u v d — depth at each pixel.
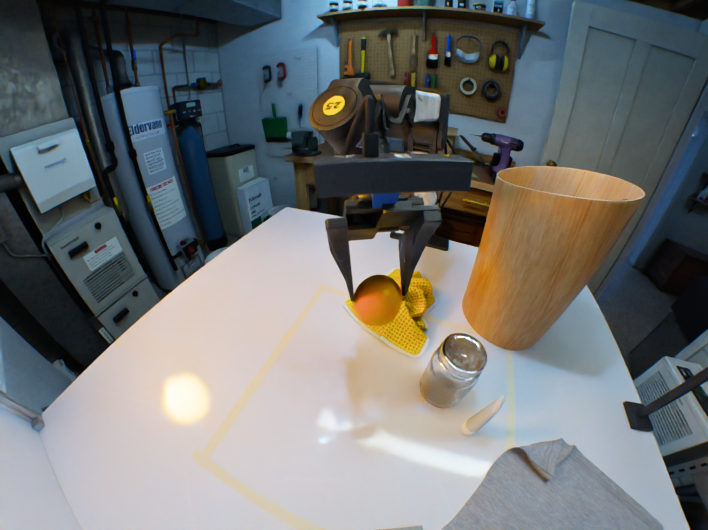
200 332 0.463
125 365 0.373
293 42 1.422
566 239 0.257
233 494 0.234
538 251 0.296
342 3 1.139
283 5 1.243
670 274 1.424
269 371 0.402
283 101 1.738
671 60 0.433
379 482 0.258
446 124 0.430
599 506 0.159
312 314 0.516
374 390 0.377
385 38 1.203
